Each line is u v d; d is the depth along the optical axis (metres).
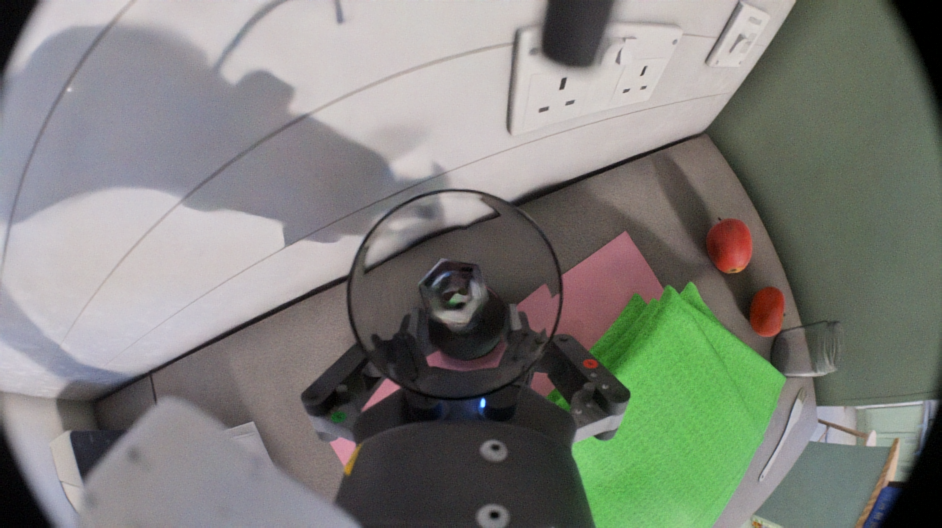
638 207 0.316
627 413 0.174
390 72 0.121
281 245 0.203
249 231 0.169
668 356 0.181
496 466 0.053
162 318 0.184
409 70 0.124
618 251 0.299
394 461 0.055
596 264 0.295
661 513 0.142
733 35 0.136
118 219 0.083
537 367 0.148
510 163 0.245
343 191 0.186
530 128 0.195
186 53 0.056
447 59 0.127
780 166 0.245
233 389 0.264
